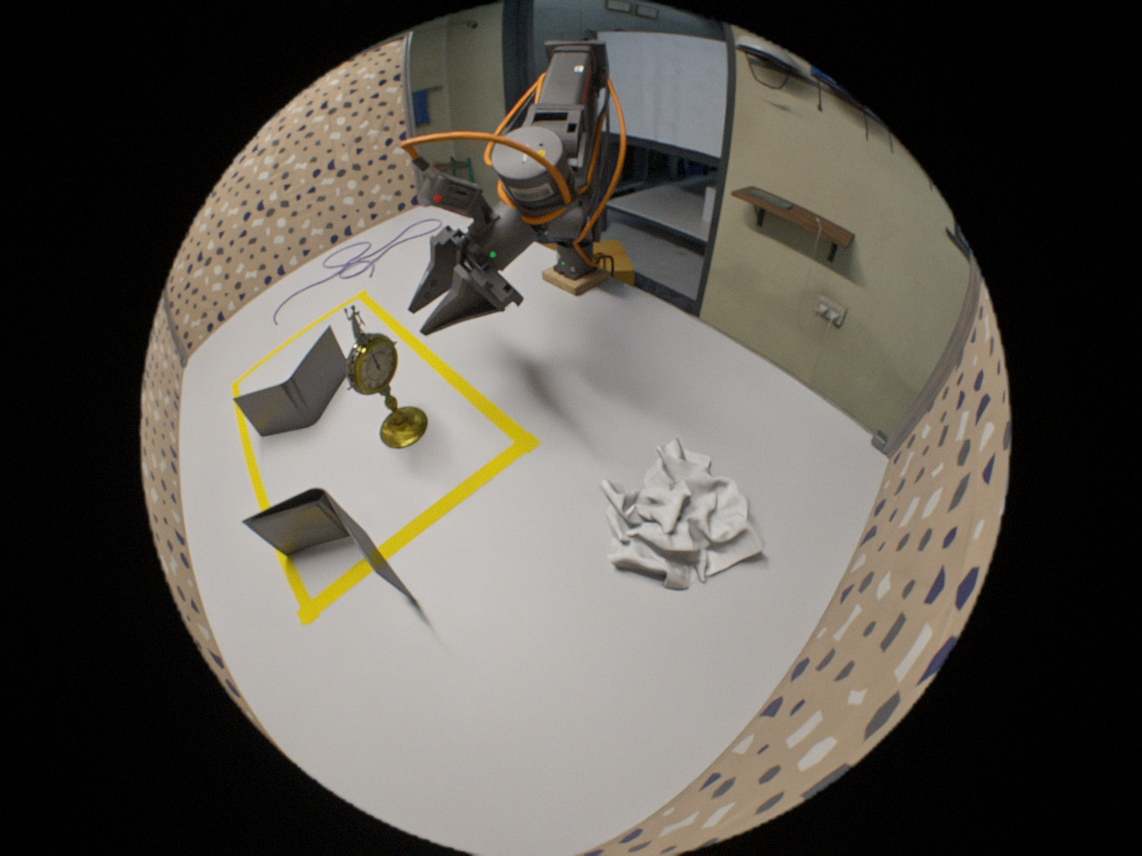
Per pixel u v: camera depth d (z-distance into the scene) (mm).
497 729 264
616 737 260
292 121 466
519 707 278
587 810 210
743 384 502
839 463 422
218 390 529
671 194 2417
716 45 974
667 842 124
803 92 731
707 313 1788
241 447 446
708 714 267
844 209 986
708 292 1708
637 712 274
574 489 411
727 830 96
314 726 233
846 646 213
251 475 416
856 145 750
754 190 1136
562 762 245
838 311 1238
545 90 333
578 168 341
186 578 270
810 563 348
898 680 109
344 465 429
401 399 493
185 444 449
